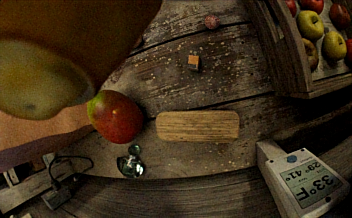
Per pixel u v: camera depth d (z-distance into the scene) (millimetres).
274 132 271
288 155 153
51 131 170
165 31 298
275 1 133
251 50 265
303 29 188
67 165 407
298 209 66
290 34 136
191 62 267
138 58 318
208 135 255
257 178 280
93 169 399
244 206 206
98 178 442
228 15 265
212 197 264
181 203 266
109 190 351
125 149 353
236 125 243
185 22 287
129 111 249
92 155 389
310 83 132
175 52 299
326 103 229
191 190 310
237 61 274
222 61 281
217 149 302
